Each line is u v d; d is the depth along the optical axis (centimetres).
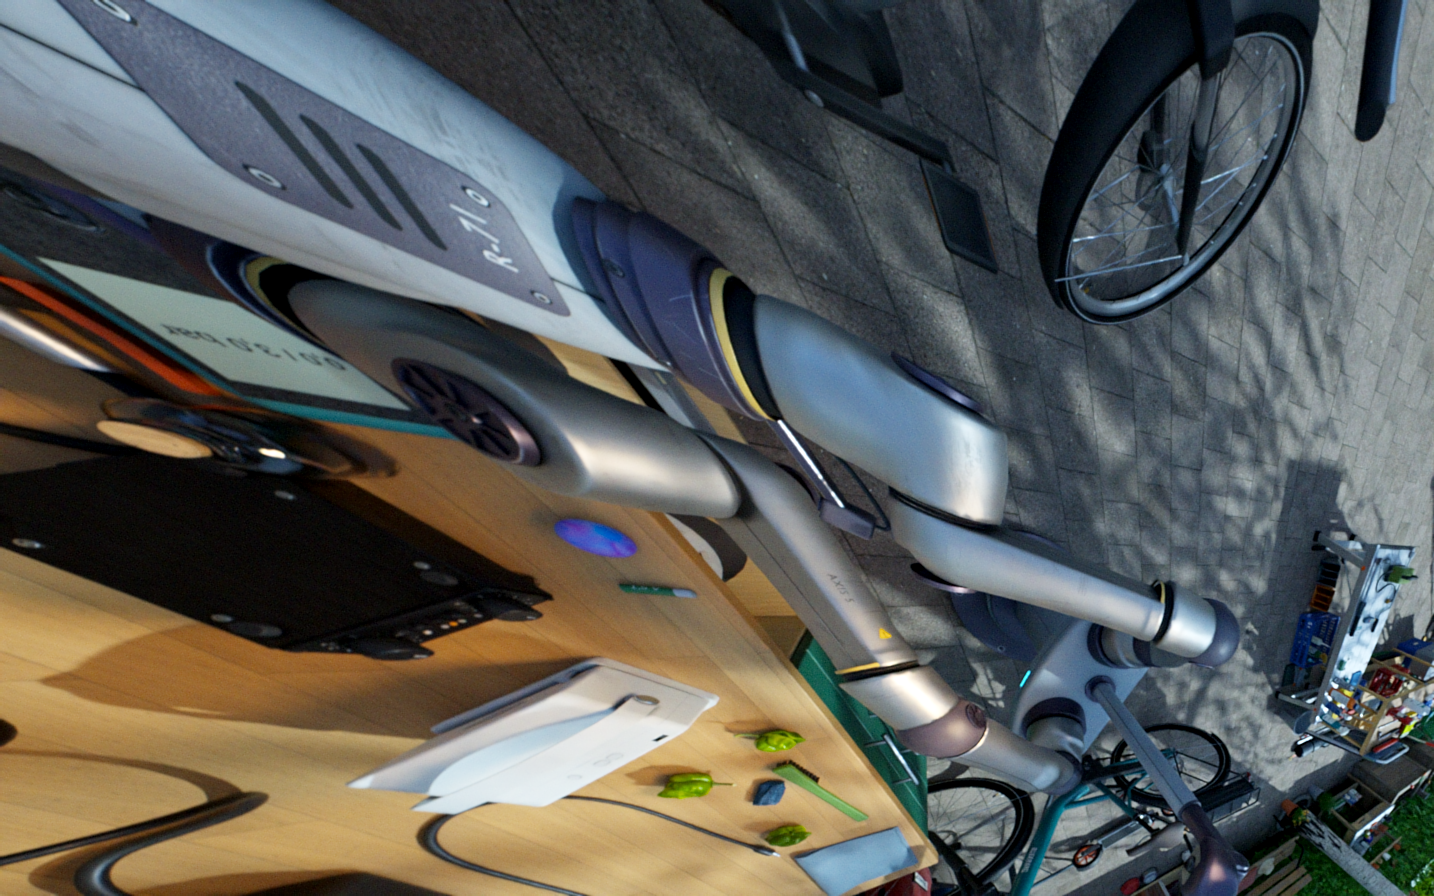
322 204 15.1
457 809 41.6
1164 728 218.2
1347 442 195.0
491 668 45.3
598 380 57.2
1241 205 100.5
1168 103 102.0
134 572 34.4
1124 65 59.6
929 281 92.6
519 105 68.3
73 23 13.3
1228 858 49.4
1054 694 88.2
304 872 47.9
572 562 44.0
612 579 45.6
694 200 76.1
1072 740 85.2
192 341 32.1
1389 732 303.7
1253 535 190.2
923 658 131.5
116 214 23.5
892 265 89.0
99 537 34.0
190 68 13.8
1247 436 159.3
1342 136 127.8
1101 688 91.3
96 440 34.5
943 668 136.9
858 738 75.2
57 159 14.3
